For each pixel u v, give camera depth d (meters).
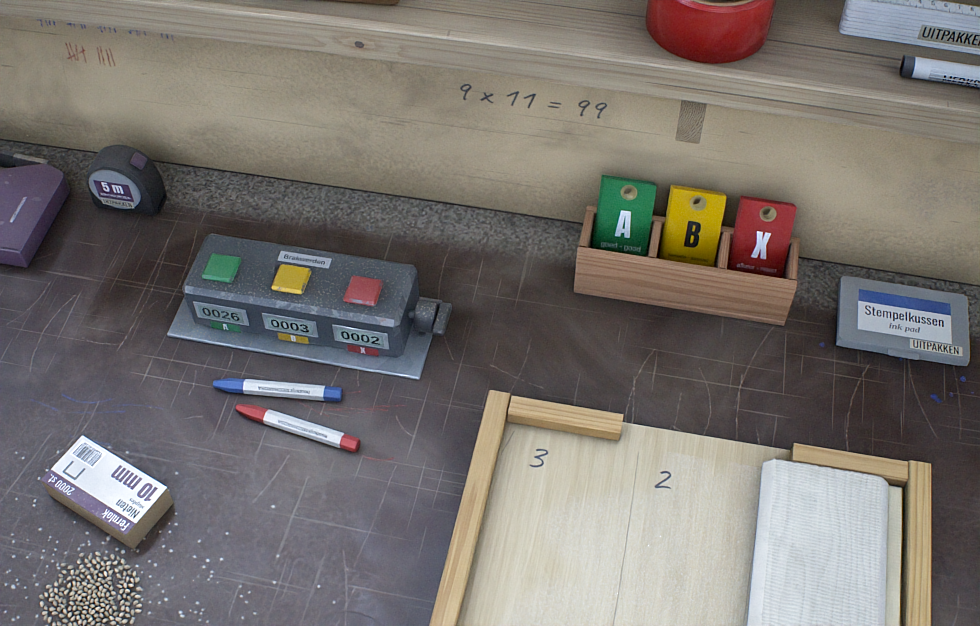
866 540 0.958
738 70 0.865
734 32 0.864
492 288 1.168
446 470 1.045
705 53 0.880
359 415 1.081
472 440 1.063
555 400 1.088
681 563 0.975
